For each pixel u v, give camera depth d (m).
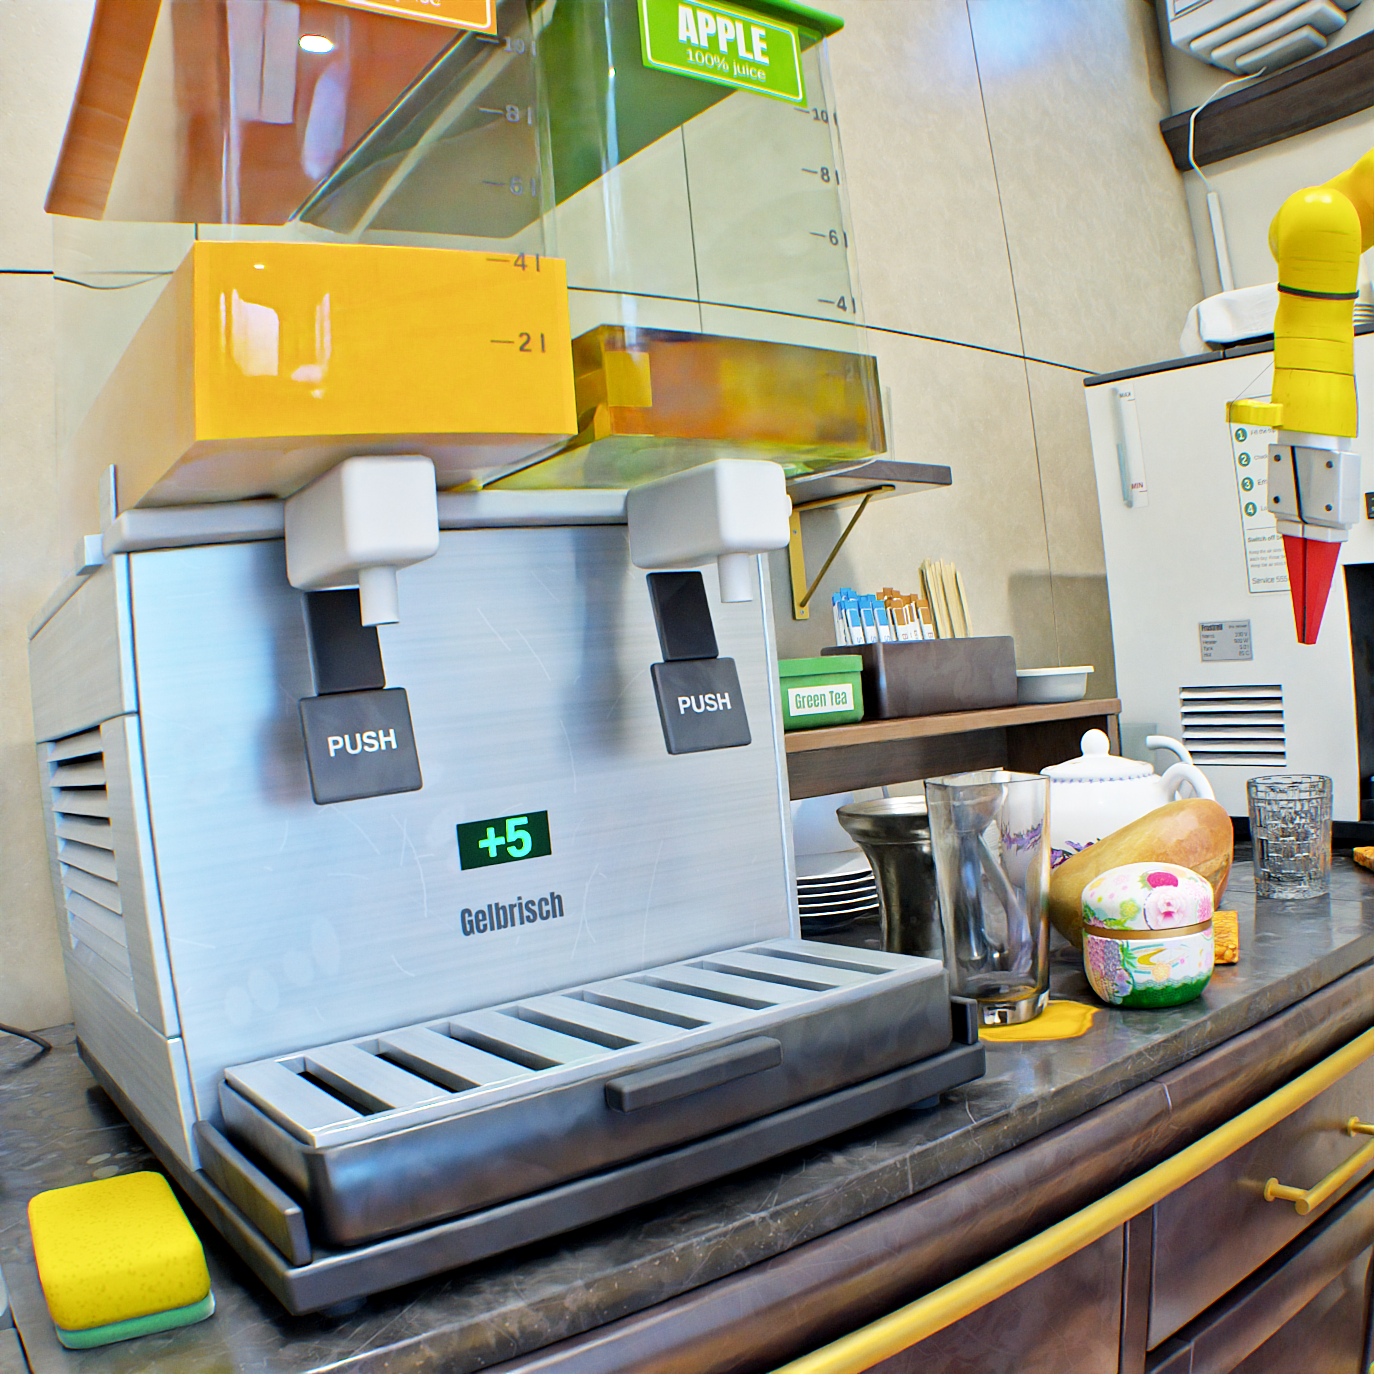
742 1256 0.514
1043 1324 0.658
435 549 0.472
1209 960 0.753
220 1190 0.498
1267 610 1.288
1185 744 1.413
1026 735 1.375
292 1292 0.418
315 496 0.472
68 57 0.903
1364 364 1.126
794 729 1.078
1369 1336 0.986
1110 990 0.763
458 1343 0.436
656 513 0.591
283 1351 0.415
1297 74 1.694
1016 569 1.677
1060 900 0.870
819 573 1.407
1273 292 1.457
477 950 0.608
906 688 1.157
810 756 1.225
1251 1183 0.794
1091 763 1.025
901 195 1.522
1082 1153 0.633
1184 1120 0.710
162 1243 0.434
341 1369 0.408
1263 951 0.861
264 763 0.538
